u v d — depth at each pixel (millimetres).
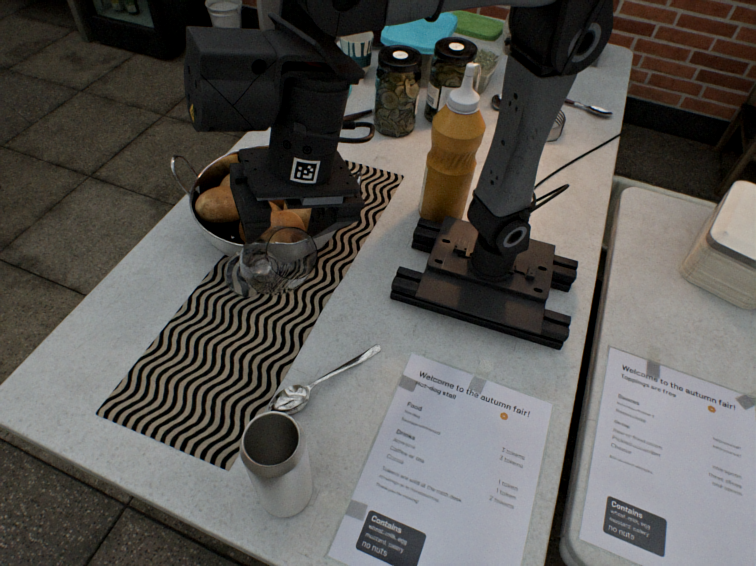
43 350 732
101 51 2740
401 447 662
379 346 754
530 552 589
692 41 2130
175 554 1234
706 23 2065
